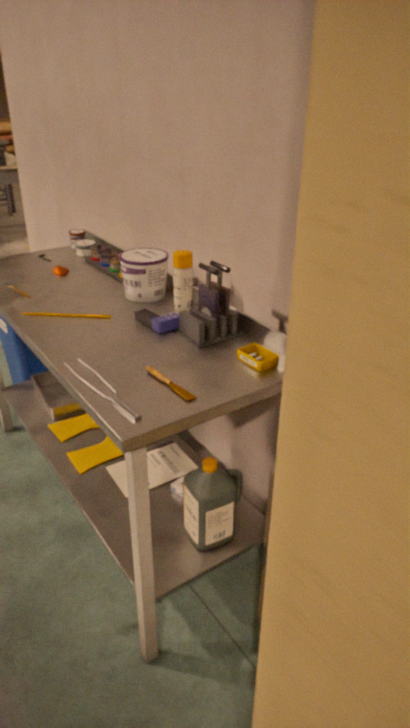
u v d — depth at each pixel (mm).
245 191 1602
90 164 2452
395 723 519
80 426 2247
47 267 2203
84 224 2699
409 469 420
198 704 1493
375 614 501
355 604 522
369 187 381
